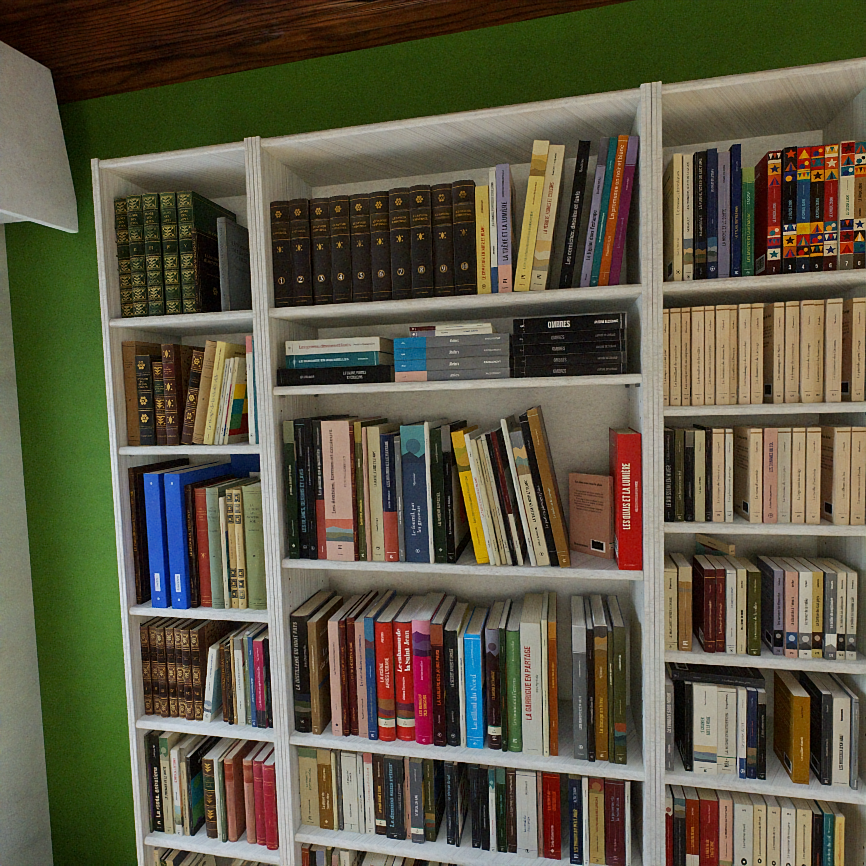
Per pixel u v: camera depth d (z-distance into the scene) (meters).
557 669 1.354
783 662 1.114
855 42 1.250
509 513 1.220
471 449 1.227
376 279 1.257
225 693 1.411
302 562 1.313
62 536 1.775
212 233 1.422
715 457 1.134
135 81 1.578
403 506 1.273
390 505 1.271
